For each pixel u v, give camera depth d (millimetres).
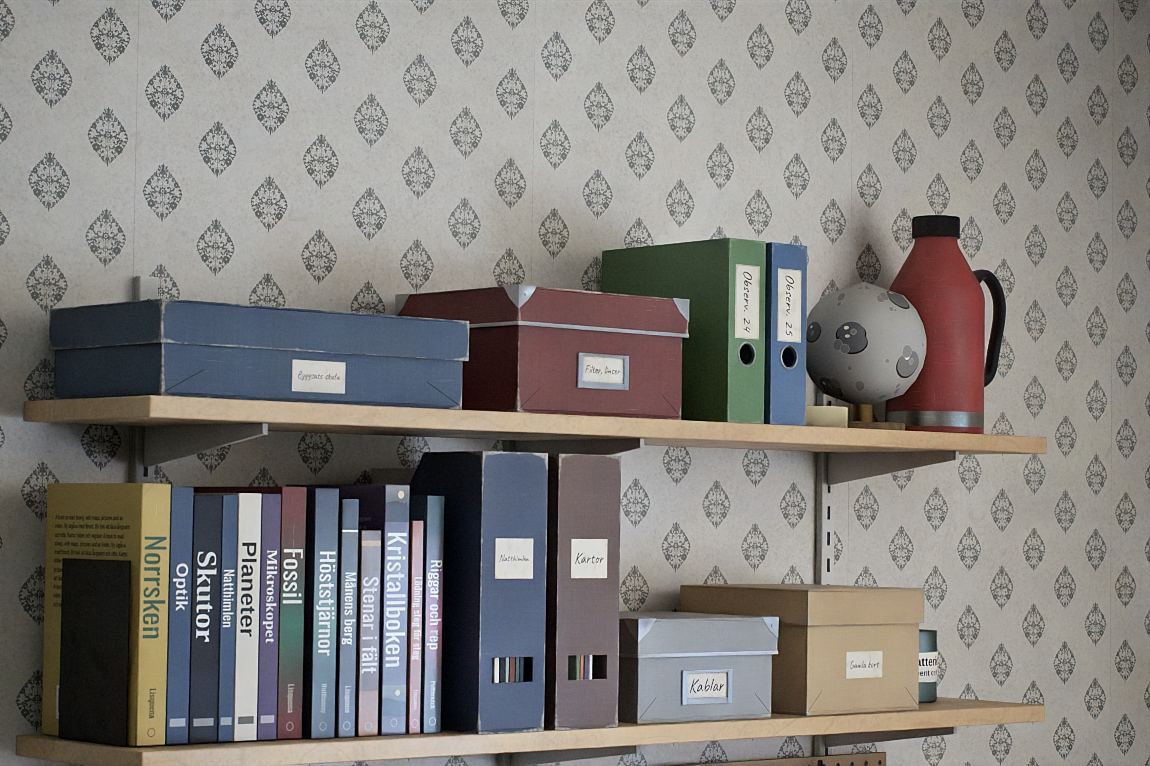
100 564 2571
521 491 2776
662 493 3229
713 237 3295
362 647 2684
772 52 3369
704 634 2958
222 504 2589
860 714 3094
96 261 2736
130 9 2770
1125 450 3800
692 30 3281
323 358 2644
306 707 2649
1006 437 3269
